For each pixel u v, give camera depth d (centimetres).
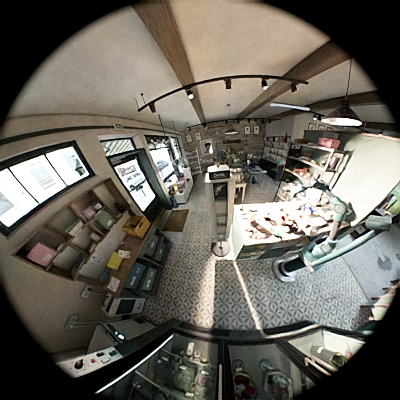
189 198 343.9
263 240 76.6
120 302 60.9
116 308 52.7
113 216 93.8
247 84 74.0
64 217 41.7
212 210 88.6
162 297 105.1
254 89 84.7
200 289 112.0
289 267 81.8
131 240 114.2
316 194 67.4
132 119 123.5
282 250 93.4
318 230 57.7
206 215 251.0
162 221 267.8
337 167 49.7
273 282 90.3
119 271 74.2
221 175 60.7
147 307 90.1
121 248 103.4
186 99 116.5
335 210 32.0
